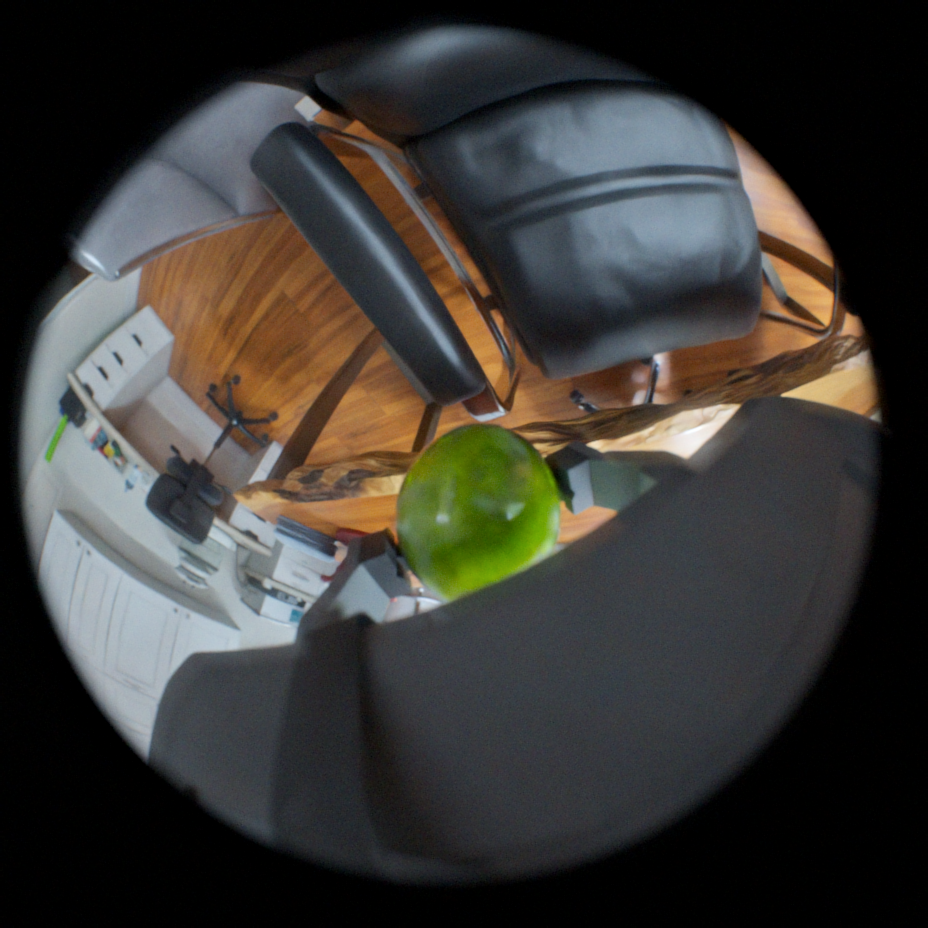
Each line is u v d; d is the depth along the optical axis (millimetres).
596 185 161
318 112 64
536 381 978
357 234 132
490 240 263
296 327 903
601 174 144
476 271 684
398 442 1410
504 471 64
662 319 265
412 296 172
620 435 154
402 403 1184
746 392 110
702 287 198
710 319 232
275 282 731
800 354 66
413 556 68
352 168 415
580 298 285
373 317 188
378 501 271
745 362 588
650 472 53
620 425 165
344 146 143
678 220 146
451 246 356
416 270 166
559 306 303
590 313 297
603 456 70
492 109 106
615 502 71
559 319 318
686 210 129
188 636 780
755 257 113
